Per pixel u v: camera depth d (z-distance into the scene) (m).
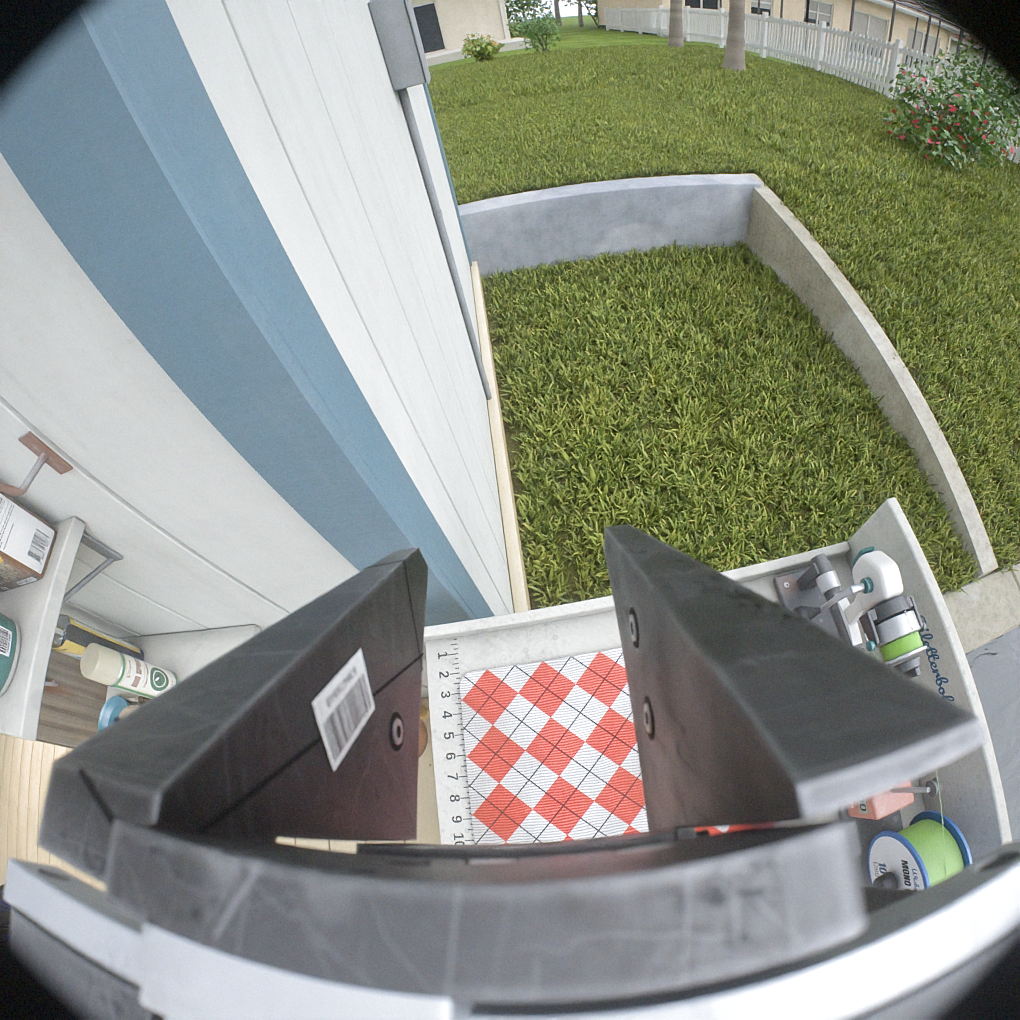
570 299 2.532
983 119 1.838
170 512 0.402
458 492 0.908
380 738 0.077
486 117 3.911
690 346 2.180
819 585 0.456
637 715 0.089
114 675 0.516
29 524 0.326
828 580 0.446
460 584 0.684
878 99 4.262
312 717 0.056
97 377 0.248
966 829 0.267
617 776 0.448
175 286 0.199
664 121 3.178
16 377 0.221
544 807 0.442
